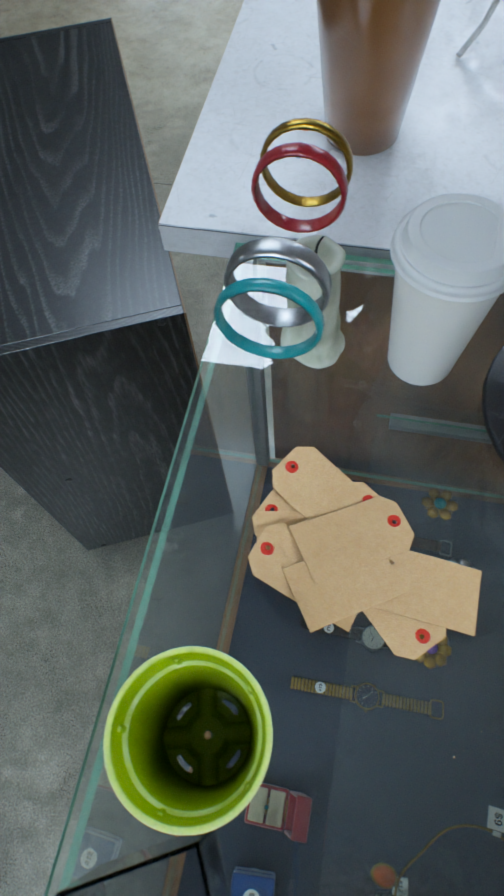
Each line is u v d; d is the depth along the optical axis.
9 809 1.175
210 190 0.641
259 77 0.733
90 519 1.263
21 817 1.167
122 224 0.850
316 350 0.508
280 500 0.465
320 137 0.675
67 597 1.367
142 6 2.548
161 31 2.451
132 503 1.246
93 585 1.378
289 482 0.466
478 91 0.702
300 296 0.342
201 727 0.392
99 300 0.785
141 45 2.409
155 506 1.290
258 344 0.401
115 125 0.956
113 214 0.860
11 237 0.847
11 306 0.786
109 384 0.863
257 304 0.414
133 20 2.499
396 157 0.654
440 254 0.387
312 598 0.416
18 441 0.932
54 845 1.143
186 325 0.792
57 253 0.828
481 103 0.691
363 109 0.600
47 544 1.429
